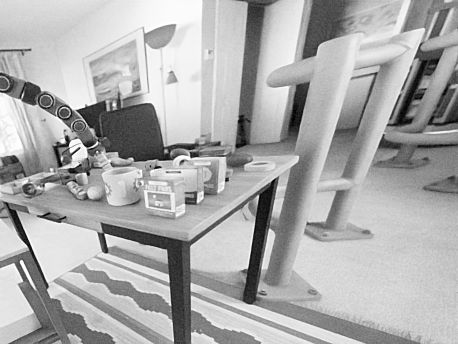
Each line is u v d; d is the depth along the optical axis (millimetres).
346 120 3588
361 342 818
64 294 1388
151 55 2790
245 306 1051
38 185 1088
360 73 3815
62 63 3774
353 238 1299
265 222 828
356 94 3397
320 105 703
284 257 996
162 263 1466
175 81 2369
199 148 1918
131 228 540
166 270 1395
